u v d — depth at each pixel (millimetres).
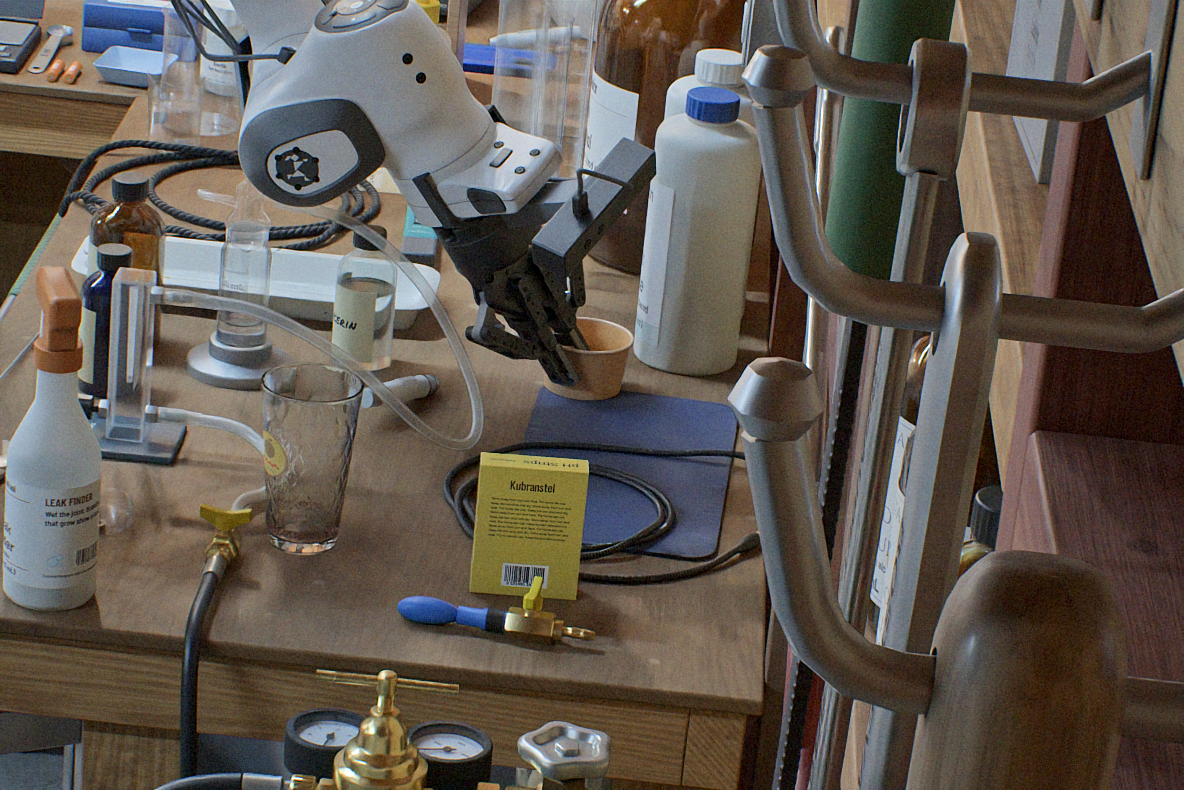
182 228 2959
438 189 2573
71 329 2226
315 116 2541
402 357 2772
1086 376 905
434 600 2323
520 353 2652
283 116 2549
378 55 2522
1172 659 787
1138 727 376
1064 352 903
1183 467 895
